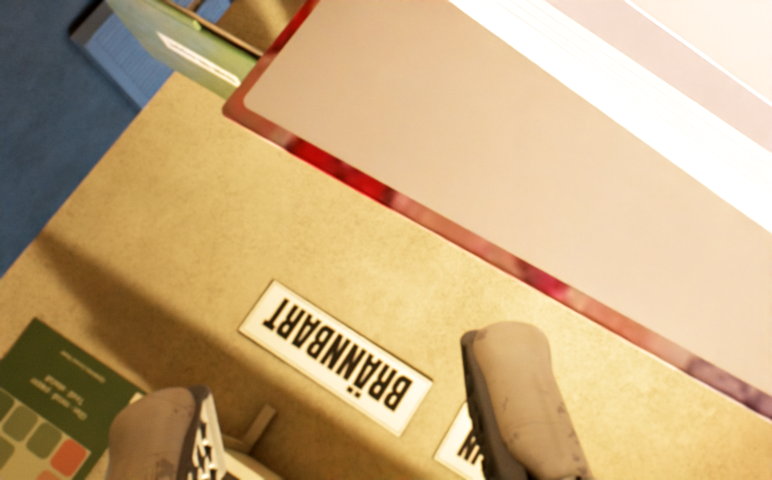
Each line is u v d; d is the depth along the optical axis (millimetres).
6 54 3469
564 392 2020
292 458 1953
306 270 2128
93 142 4134
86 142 4092
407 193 268
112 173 2223
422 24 296
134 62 3973
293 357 2039
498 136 275
